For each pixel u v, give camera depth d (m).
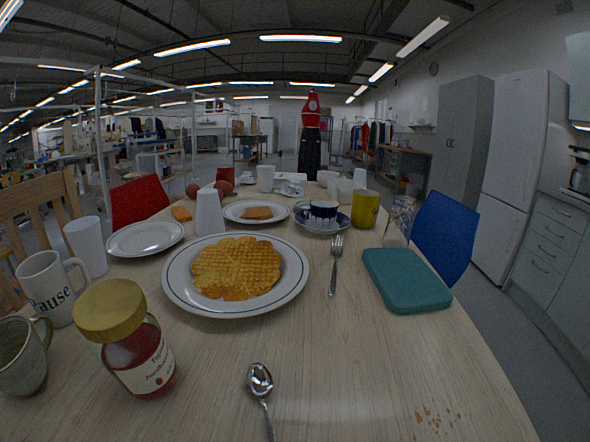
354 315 0.294
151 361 0.140
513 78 1.022
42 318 0.139
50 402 0.086
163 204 1.006
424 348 0.227
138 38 6.938
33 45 3.361
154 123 5.924
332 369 0.211
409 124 4.251
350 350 0.236
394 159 3.961
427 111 3.629
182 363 0.199
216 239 0.450
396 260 0.411
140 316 0.139
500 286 1.331
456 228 0.699
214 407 0.157
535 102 0.867
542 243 0.925
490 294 1.265
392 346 0.237
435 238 0.824
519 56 1.234
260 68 9.052
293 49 8.625
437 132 2.655
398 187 3.829
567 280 0.665
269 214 0.622
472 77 1.717
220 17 7.192
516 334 0.854
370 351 0.233
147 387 0.136
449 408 0.142
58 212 0.428
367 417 0.152
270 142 9.670
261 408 0.163
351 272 0.397
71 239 0.253
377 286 0.352
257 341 0.246
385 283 0.340
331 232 0.554
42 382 0.097
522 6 0.879
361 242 0.514
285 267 0.380
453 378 0.176
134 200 0.809
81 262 0.231
